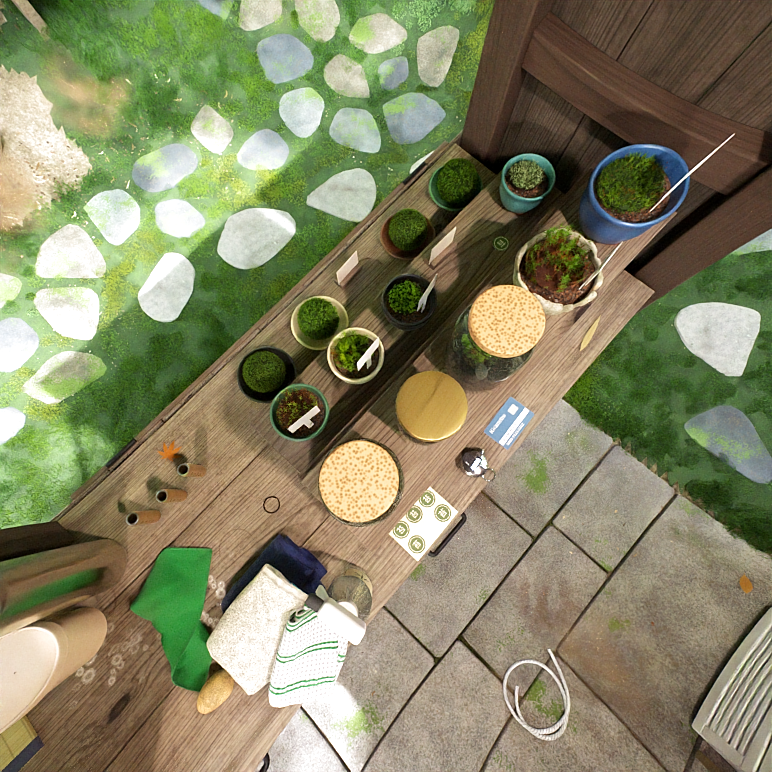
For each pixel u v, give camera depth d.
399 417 0.514
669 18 0.654
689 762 1.433
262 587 0.671
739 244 0.714
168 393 1.671
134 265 1.790
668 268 0.811
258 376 0.737
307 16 2.038
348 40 2.018
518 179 0.724
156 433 0.789
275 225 1.821
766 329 1.702
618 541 1.540
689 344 1.689
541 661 1.460
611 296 0.840
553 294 0.591
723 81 0.658
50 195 1.858
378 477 0.435
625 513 1.560
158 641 0.716
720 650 1.476
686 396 1.650
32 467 1.615
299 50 2.008
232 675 0.651
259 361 0.744
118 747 0.691
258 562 0.716
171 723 0.694
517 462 1.602
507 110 0.837
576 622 1.489
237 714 0.693
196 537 0.749
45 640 0.631
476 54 1.992
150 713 0.697
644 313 1.719
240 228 1.822
